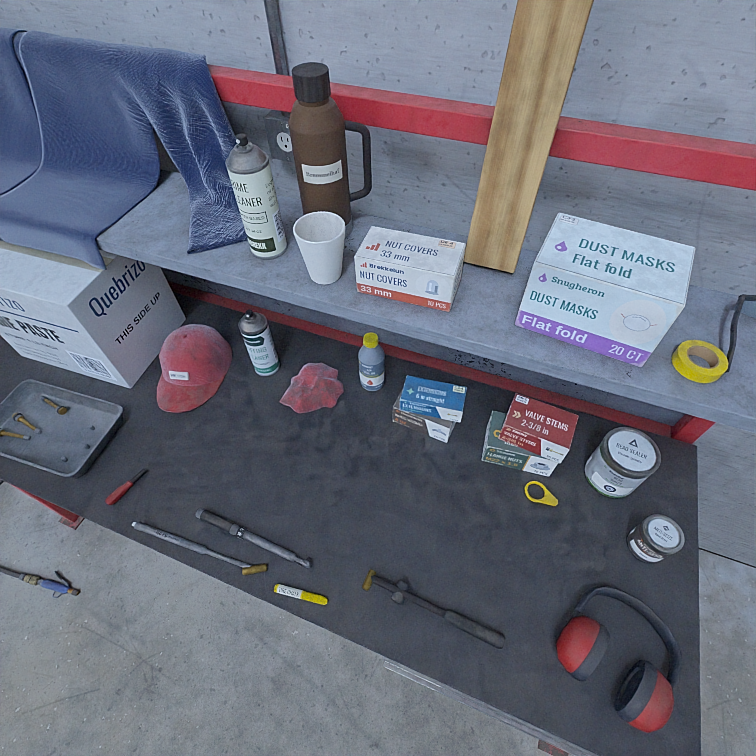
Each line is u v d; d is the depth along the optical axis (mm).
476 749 1287
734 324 666
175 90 840
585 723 761
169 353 1129
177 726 1334
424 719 1330
